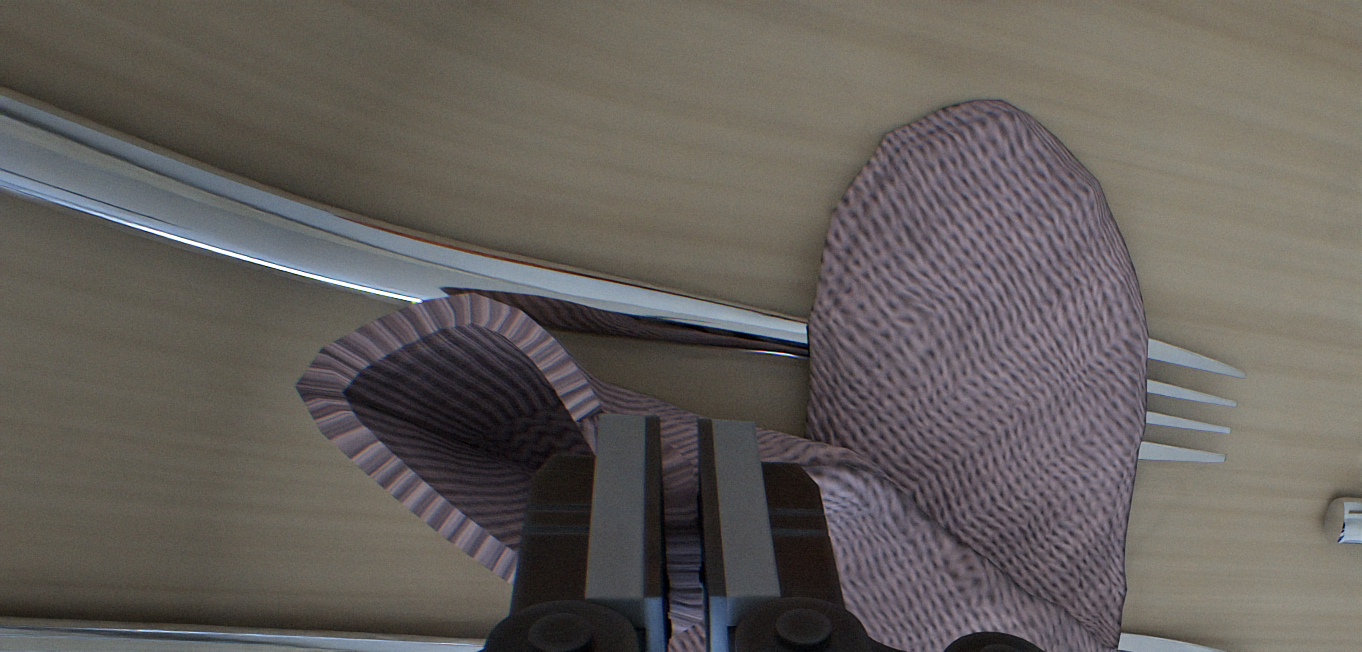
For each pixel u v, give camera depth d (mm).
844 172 157
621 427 107
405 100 135
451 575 155
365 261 131
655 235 150
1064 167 162
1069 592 188
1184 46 170
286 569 147
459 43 135
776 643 87
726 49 145
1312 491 214
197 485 141
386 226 133
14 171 124
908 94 156
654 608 89
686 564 114
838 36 150
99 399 136
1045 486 179
